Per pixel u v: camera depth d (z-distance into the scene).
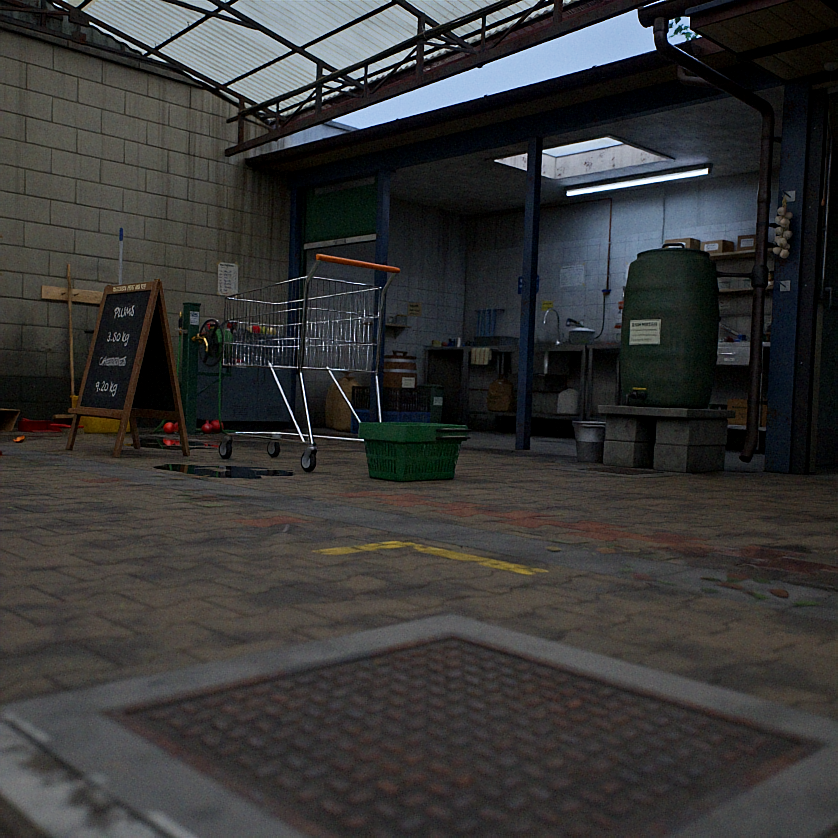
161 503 3.072
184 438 5.057
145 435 6.919
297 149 8.049
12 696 1.173
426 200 10.001
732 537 2.799
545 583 1.993
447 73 6.078
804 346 5.449
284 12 6.773
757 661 1.459
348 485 3.865
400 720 1.136
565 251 9.725
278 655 1.385
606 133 7.245
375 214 8.208
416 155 7.681
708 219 8.582
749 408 5.557
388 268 4.634
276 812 0.879
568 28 5.276
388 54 6.584
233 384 8.081
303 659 1.369
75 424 5.205
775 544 2.688
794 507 3.690
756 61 5.230
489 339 9.688
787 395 5.487
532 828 0.867
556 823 0.881
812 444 5.689
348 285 9.548
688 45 5.380
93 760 0.983
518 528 2.806
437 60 6.913
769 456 5.561
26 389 7.336
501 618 1.673
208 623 1.557
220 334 7.296
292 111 8.483
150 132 7.963
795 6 4.503
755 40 4.931
